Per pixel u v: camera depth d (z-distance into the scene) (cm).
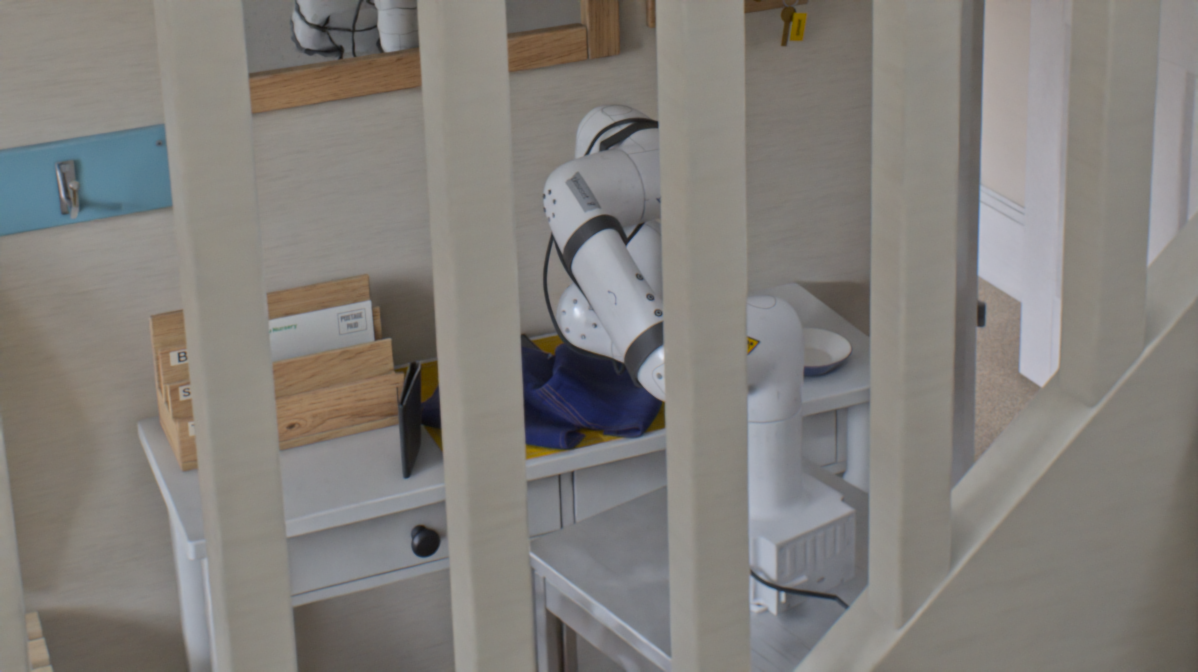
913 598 97.2
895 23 89.4
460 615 89.8
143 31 219.3
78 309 224.8
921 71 89.6
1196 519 102.4
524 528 88.1
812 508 184.5
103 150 219.2
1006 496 98.4
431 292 240.3
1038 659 100.9
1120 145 94.7
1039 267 383.8
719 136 86.6
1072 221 97.6
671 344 90.7
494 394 85.8
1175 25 335.2
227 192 79.1
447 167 82.4
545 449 216.2
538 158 241.0
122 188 221.1
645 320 177.0
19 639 80.7
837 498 186.0
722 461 91.0
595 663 262.9
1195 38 330.8
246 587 83.8
